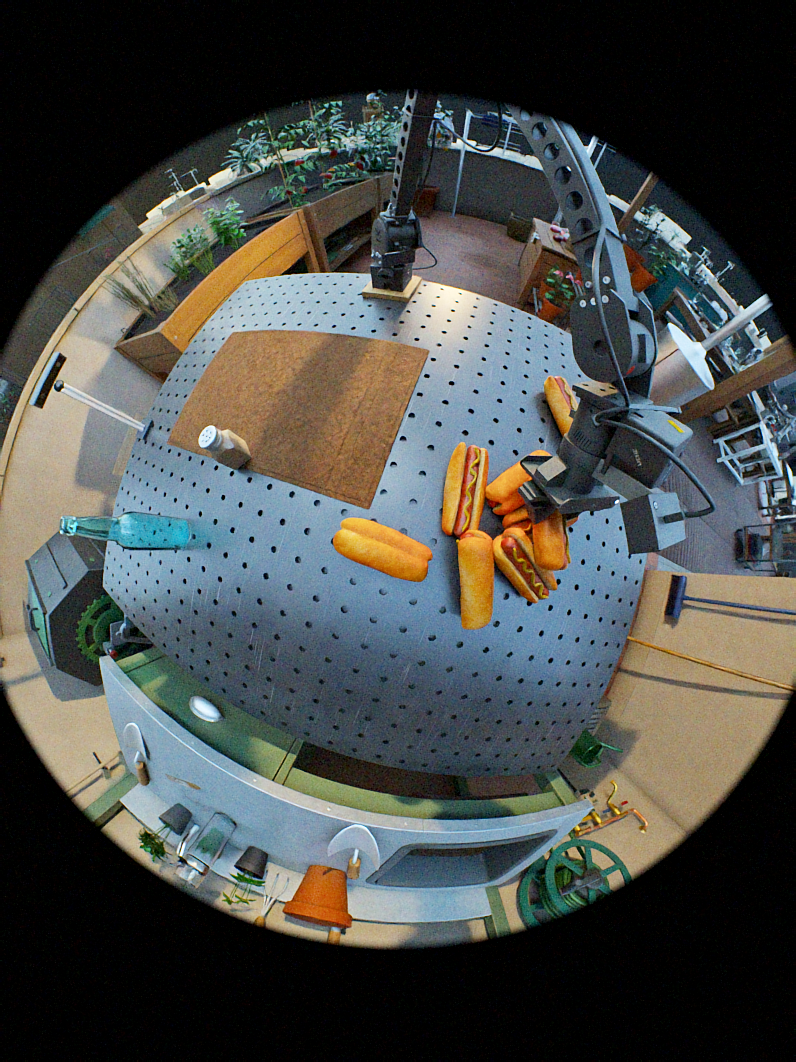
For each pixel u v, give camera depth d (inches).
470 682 12.98
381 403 14.91
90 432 19.04
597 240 2.01
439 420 14.93
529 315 16.51
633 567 13.69
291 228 22.26
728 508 44.45
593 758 24.03
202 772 7.38
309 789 9.58
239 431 14.81
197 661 12.94
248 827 6.55
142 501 14.59
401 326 16.02
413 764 12.09
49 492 12.73
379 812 8.93
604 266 2.70
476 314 16.32
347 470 14.38
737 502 44.81
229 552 13.97
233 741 10.91
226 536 14.10
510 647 13.23
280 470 14.41
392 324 16.05
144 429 14.85
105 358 16.11
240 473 14.60
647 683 28.92
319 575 13.83
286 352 15.63
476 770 11.89
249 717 14.32
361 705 12.81
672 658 25.53
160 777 6.70
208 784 7.20
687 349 16.67
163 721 8.20
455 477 12.80
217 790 7.16
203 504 14.37
